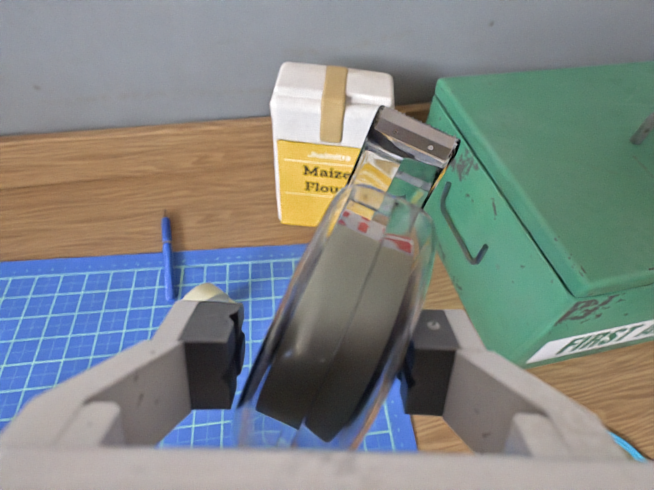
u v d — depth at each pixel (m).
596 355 0.451
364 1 0.489
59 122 0.514
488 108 0.424
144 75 0.494
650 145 0.403
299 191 0.475
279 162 0.443
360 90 0.398
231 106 0.552
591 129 0.413
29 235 0.495
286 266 0.490
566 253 0.312
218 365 0.083
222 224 0.527
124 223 0.517
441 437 0.387
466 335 0.086
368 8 0.496
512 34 0.571
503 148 0.385
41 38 0.441
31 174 0.527
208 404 0.087
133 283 0.461
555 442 0.061
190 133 0.535
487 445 0.079
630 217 0.339
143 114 0.532
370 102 0.398
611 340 0.419
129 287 0.458
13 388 0.385
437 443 0.383
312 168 0.447
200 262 0.485
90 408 0.062
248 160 0.591
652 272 0.307
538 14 0.557
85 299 0.445
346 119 0.401
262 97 0.552
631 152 0.394
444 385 0.086
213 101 0.540
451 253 0.483
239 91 0.538
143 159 0.548
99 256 0.480
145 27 0.455
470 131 0.408
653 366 0.448
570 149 0.391
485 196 0.399
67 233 0.501
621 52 0.642
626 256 0.313
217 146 0.560
